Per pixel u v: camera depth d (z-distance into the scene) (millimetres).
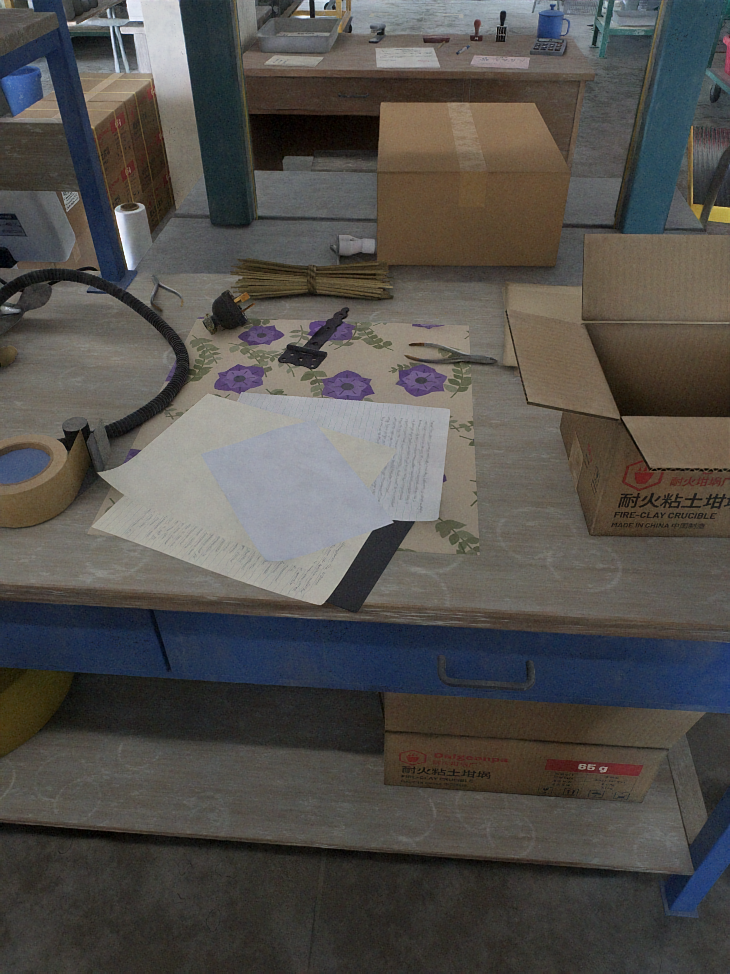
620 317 826
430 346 1078
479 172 1219
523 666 818
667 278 822
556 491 843
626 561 762
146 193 2926
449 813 1192
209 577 748
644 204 1383
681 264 821
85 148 1095
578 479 829
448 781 1200
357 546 776
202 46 1267
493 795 1214
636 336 838
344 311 1156
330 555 767
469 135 1364
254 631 813
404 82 2491
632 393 888
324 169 2635
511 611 715
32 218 1269
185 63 2630
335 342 1089
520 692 851
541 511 818
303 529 793
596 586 737
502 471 870
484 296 1199
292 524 799
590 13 7365
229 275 1260
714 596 726
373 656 827
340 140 3146
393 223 1279
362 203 1557
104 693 1362
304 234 1437
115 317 1152
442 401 975
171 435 921
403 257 1319
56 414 960
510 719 1040
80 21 3234
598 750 1105
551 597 726
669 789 1220
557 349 771
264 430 925
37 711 1280
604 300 825
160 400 952
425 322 1136
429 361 1040
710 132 2324
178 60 2625
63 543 785
